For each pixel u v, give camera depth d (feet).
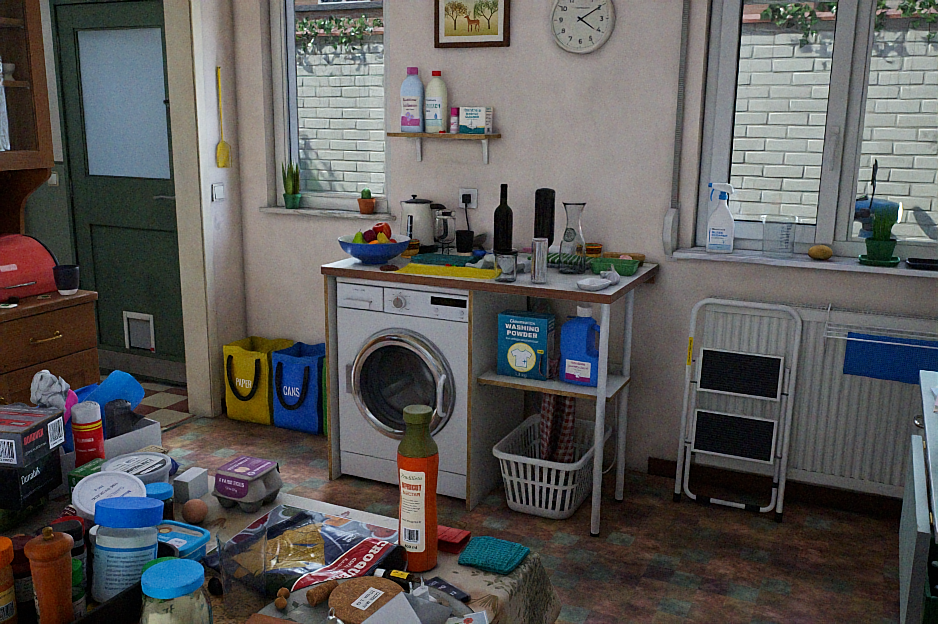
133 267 15.851
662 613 8.848
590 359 10.432
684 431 11.256
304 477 12.024
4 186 10.218
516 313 10.831
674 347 11.773
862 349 9.867
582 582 9.415
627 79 11.349
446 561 4.700
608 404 12.339
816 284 10.848
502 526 10.665
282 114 14.013
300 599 3.938
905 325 10.157
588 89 11.593
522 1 11.743
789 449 11.011
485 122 11.892
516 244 12.466
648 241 11.644
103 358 16.583
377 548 4.523
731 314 10.988
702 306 11.505
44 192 16.340
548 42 11.700
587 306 10.485
